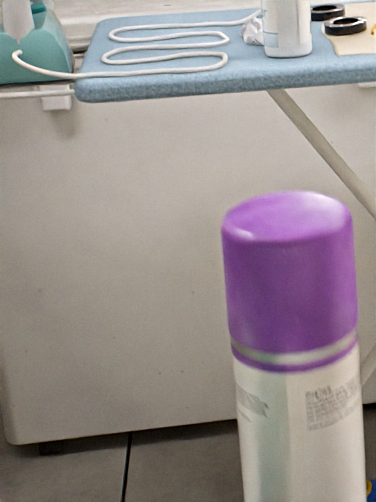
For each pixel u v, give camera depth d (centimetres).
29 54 147.9
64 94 147.9
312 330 43.9
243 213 45.0
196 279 211.3
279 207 45.5
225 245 44.1
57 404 215.5
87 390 215.4
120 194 204.0
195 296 212.4
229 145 203.9
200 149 203.4
